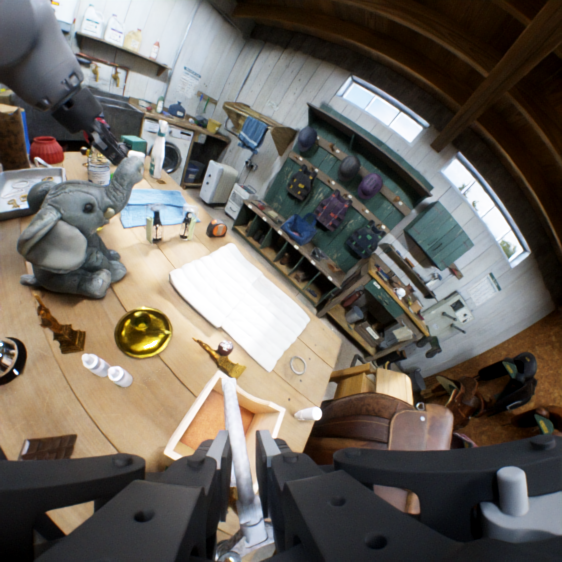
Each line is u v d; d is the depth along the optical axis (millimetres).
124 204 202
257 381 345
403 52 576
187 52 861
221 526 130
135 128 940
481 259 1259
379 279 1389
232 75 1385
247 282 495
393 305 1436
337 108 1253
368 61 886
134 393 196
